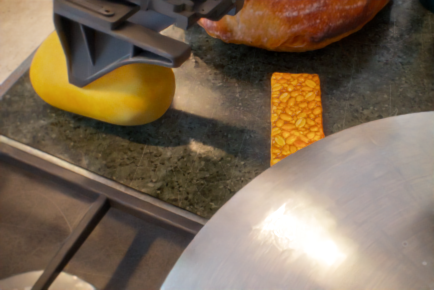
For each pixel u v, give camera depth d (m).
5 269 0.455
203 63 0.582
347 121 0.542
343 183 0.210
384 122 0.239
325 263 0.186
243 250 0.196
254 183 0.220
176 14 0.425
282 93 0.541
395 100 0.559
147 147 0.519
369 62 0.588
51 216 0.484
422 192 0.203
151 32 0.432
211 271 0.193
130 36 0.423
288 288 0.182
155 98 0.490
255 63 0.584
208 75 0.573
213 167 0.508
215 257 0.197
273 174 0.221
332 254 0.188
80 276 0.453
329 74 0.577
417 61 0.591
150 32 0.432
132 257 0.464
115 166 0.506
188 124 0.535
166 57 0.417
